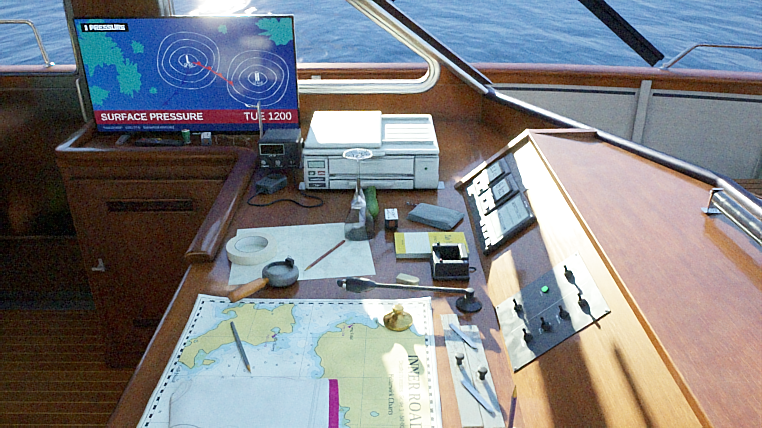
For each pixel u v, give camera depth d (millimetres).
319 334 1222
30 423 2195
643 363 931
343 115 1989
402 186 1806
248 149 2048
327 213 1694
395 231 1601
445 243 1452
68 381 2390
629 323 1007
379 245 1537
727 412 794
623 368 951
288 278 1357
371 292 1353
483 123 2372
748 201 1269
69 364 2478
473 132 2281
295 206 1734
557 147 1661
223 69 2120
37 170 2583
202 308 1297
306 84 2345
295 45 2086
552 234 1339
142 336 2373
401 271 1429
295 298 1333
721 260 1115
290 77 2133
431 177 1798
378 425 1009
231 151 2041
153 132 2223
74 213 2157
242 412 1024
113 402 2290
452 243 1452
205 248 1466
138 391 1080
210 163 2068
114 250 2200
